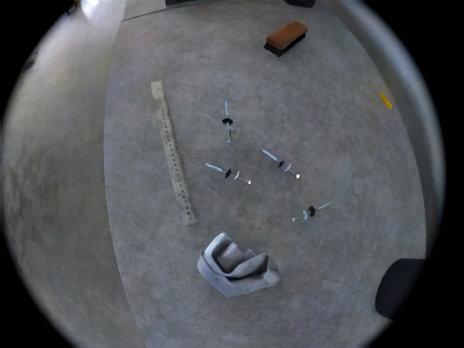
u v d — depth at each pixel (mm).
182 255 349
